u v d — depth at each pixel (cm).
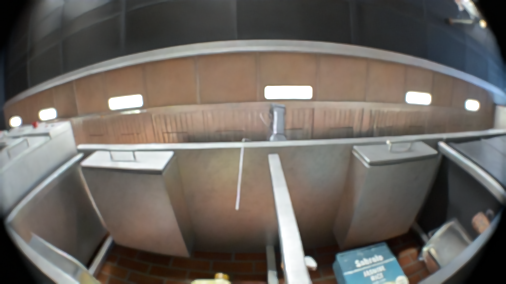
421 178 67.6
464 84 175.8
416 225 89.9
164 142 208.3
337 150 78.7
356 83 184.8
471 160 56.1
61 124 71.2
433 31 192.8
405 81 180.9
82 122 197.9
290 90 187.5
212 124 200.0
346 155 79.5
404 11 201.6
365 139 79.8
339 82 185.0
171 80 184.5
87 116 192.7
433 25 189.2
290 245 37.2
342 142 78.0
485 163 48.5
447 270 19.0
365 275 52.1
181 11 212.9
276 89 187.3
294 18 217.5
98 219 91.4
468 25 172.6
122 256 87.8
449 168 73.5
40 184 49.2
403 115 194.2
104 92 185.4
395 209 72.9
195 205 88.0
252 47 172.7
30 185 45.0
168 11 211.9
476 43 182.0
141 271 80.8
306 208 88.7
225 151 78.7
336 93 188.8
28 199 38.5
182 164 80.7
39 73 224.1
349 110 196.4
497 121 173.1
